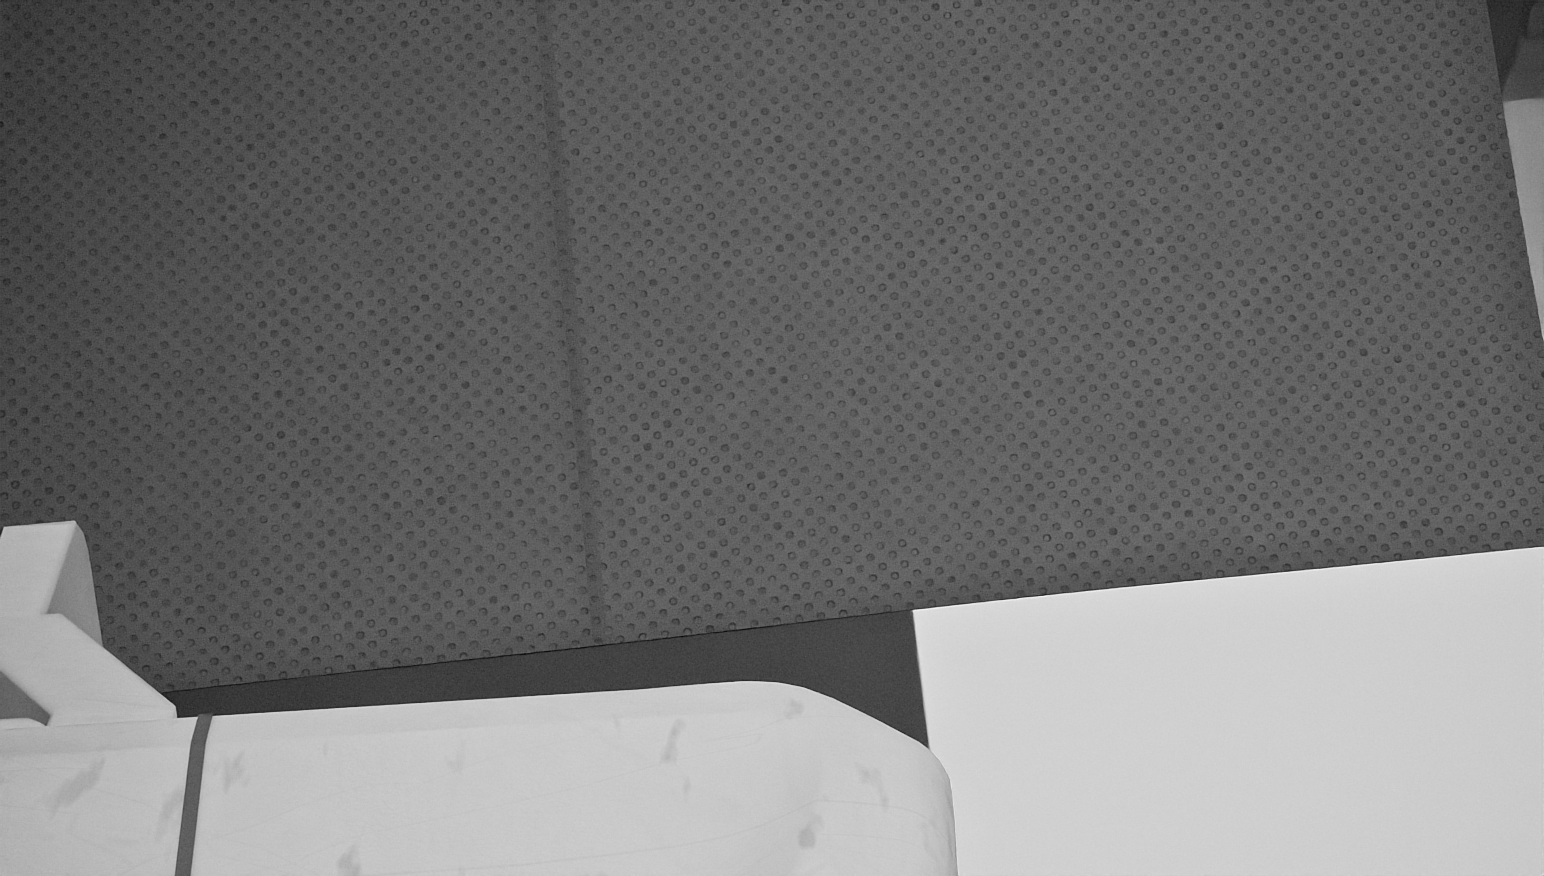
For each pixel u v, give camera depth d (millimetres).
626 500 557
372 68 580
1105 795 542
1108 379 562
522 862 212
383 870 212
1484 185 571
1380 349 563
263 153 575
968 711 546
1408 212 570
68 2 584
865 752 218
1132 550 553
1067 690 547
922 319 565
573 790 218
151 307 568
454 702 230
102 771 222
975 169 573
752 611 551
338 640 550
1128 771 543
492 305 567
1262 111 576
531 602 552
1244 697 546
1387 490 556
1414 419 559
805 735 221
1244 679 547
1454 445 558
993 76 578
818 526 555
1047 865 539
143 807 219
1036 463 558
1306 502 555
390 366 564
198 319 567
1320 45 579
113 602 553
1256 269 567
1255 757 543
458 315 567
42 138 577
